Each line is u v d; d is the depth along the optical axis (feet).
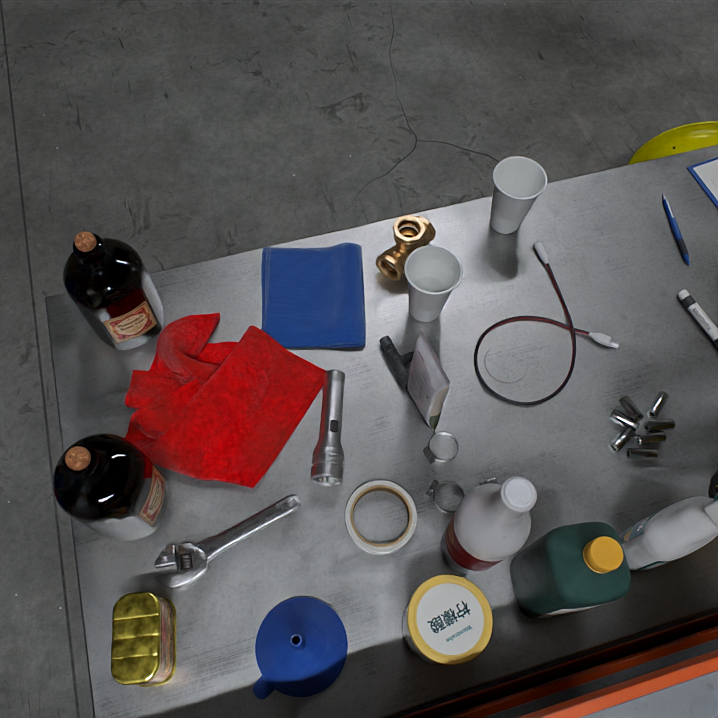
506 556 2.463
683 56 8.245
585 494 3.105
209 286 3.526
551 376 3.350
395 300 3.513
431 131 7.664
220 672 2.766
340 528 3.018
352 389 3.300
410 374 2.999
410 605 2.550
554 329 3.460
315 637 2.655
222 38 8.216
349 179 7.356
